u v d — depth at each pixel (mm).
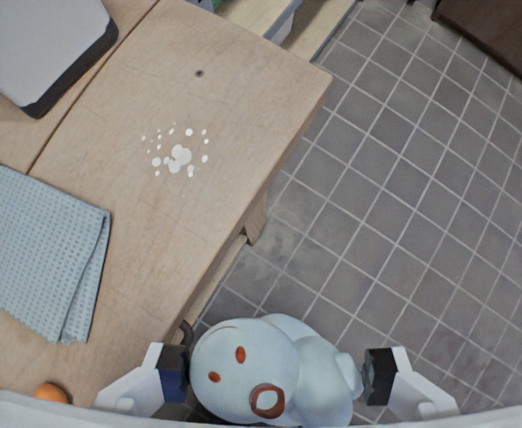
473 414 104
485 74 1213
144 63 274
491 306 1107
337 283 1110
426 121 1179
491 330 1096
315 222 1131
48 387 224
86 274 244
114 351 247
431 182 1153
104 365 245
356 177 1150
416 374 134
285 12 657
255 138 267
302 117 270
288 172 1148
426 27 1230
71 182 261
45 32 204
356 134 1168
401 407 135
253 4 650
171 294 253
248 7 649
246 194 262
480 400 1067
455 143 1173
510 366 1083
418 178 1154
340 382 151
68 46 232
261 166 265
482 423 98
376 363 141
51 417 99
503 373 1079
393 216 1137
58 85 253
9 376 241
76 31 228
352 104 1180
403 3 1241
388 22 1227
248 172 264
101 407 115
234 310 1095
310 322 1094
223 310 1094
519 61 1096
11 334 245
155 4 285
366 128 1171
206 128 267
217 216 260
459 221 1140
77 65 255
